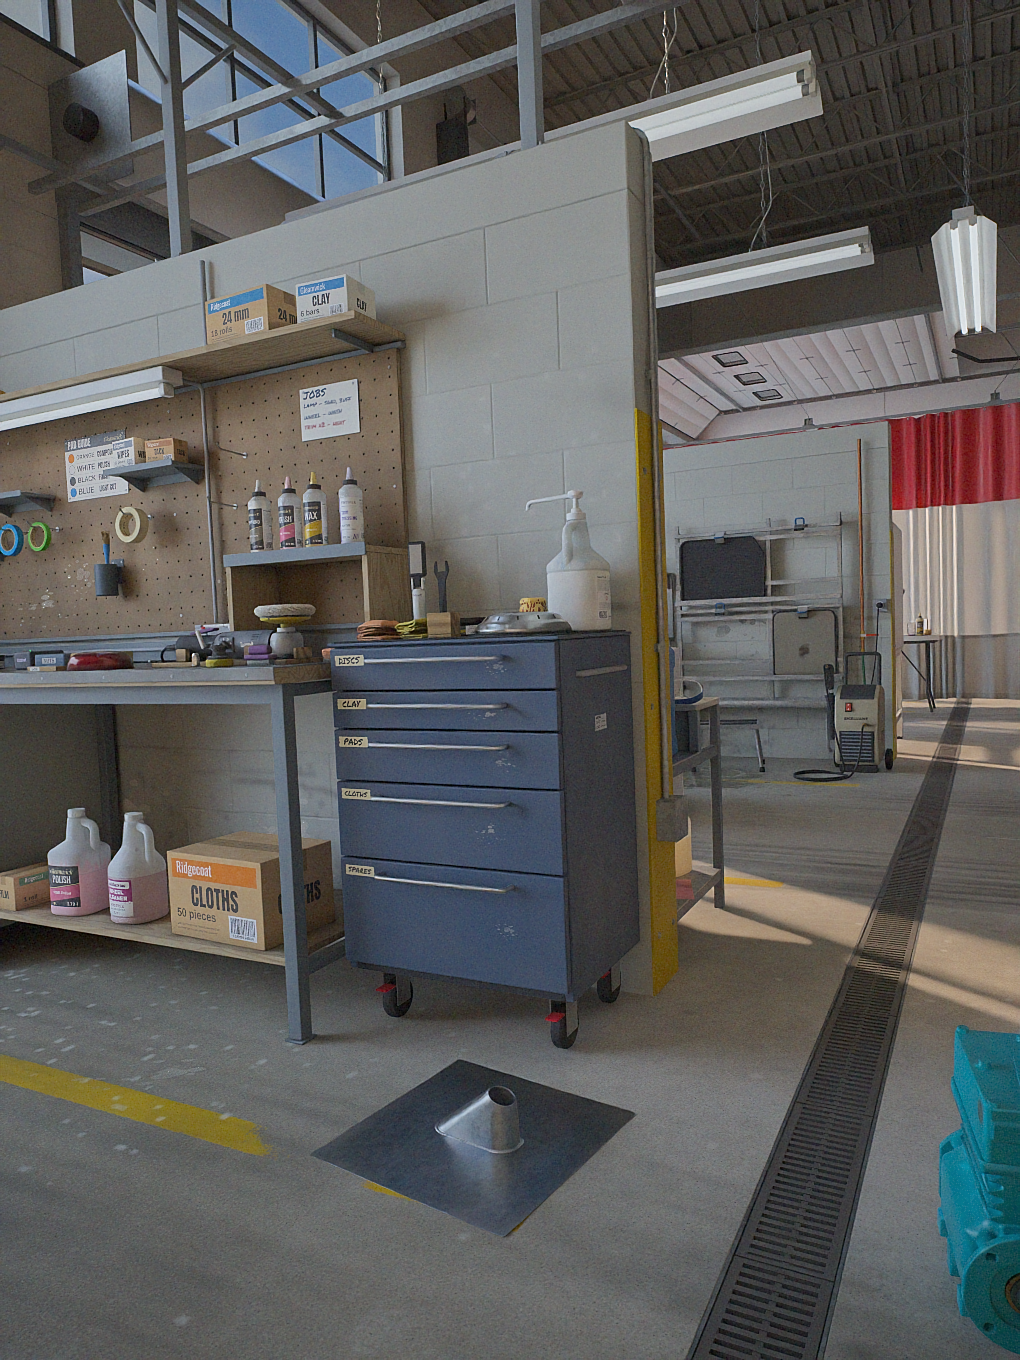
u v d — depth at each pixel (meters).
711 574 6.497
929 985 2.417
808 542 6.277
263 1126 1.853
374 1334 1.290
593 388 2.376
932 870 3.492
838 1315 1.290
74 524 3.263
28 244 4.427
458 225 2.518
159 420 3.040
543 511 2.464
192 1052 2.200
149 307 3.060
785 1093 1.898
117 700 2.441
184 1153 1.767
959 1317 1.278
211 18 3.213
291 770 2.197
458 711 2.078
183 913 2.434
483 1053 2.133
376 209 2.633
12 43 4.363
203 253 2.937
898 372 12.056
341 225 2.691
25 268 4.412
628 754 2.334
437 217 2.546
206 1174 1.694
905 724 8.096
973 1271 1.191
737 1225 1.491
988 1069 1.257
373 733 2.190
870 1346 1.233
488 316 2.497
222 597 2.970
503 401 2.495
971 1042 1.327
